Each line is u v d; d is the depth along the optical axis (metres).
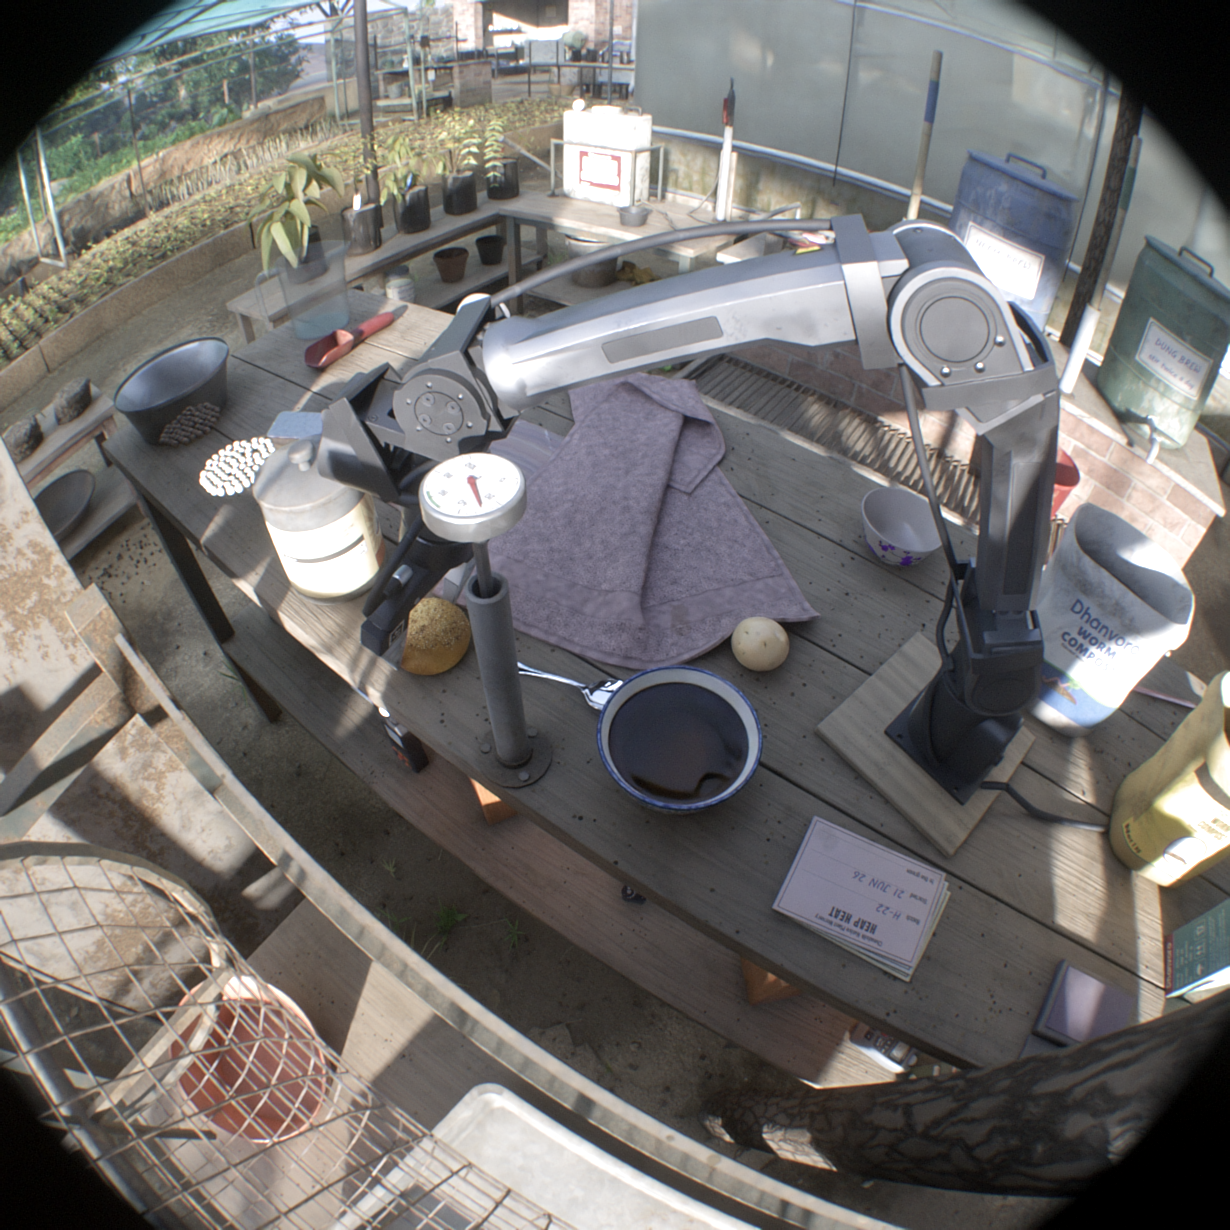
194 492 0.761
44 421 1.576
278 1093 0.192
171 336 2.841
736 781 0.479
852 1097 0.421
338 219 3.863
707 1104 0.928
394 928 1.179
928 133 1.292
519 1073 0.427
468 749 0.554
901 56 2.133
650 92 3.074
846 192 2.922
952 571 0.466
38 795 0.373
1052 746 0.552
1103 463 1.551
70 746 0.393
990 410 0.281
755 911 0.470
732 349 0.323
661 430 0.793
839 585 0.675
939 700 0.497
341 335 0.944
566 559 0.682
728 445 0.814
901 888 0.469
